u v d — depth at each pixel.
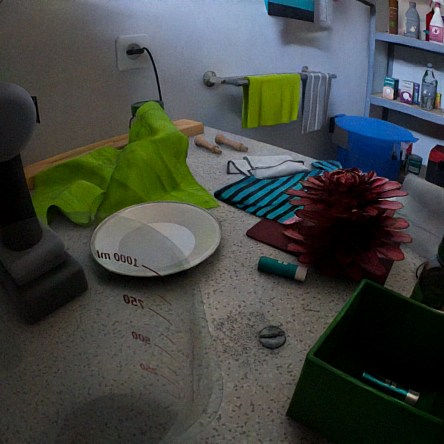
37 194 0.486
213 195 0.472
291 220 0.400
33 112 0.201
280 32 0.956
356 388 0.140
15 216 0.235
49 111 0.594
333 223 0.320
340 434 0.164
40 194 0.485
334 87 1.311
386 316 0.202
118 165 0.452
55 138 0.629
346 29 1.214
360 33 1.309
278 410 0.200
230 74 0.894
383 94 1.502
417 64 1.509
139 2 0.613
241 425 0.191
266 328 0.264
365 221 0.300
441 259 0.191
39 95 0.563
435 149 1.435
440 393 0.176
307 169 0.532
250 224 0.406
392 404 0.127
